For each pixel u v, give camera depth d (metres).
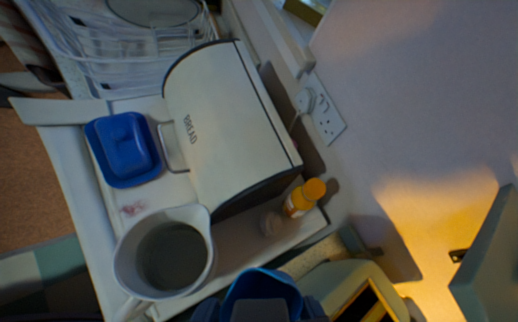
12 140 0.787
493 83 0.247
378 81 0.363
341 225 0.578
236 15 0.638
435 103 0.308
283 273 0.233
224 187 0.358
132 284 0.193
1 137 0.781
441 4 0.254
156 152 0.388
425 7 0.269
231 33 0.682
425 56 0.295
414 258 0.431
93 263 0.282
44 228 0.730
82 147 0.328
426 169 0.353
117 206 0.324
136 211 0.340
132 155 0.331
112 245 0.302
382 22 0.321
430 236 0.387
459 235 0.345
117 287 0.285
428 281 0.423
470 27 0.242
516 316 0.150
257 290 0.243
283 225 0.503
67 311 0.685
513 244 0.194
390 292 0.357
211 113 0.375
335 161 0.511
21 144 0.791
